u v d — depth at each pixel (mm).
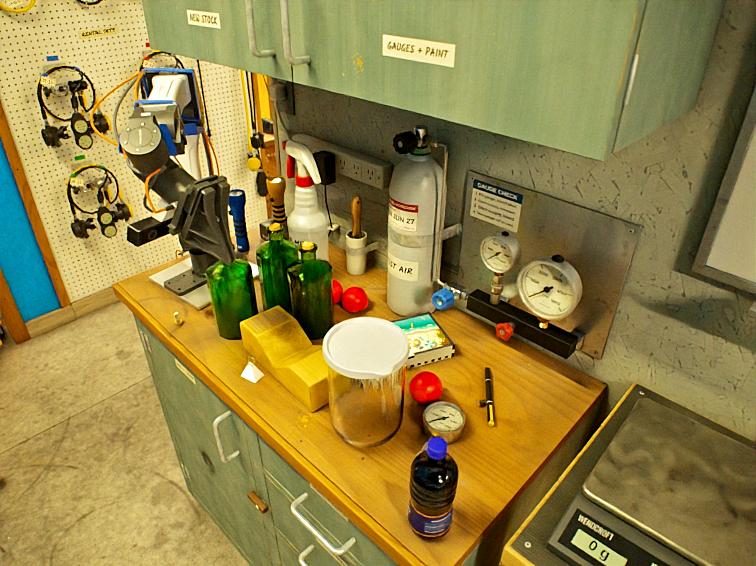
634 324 866
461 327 1088
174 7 948
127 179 2519
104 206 2363
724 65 638
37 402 2092
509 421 872
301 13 719
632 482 664
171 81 949
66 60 2130
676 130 709
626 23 441
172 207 768
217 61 914
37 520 1648
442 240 1043
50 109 2158
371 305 1152
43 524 1637
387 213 1195
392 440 837
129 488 1764
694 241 747
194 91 1014
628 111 501
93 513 1678
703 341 792
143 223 814
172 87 928
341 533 871
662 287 808
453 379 957
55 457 1864
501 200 954
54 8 2025
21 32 1975
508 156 916
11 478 1780
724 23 621
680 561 589
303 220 1116
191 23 926
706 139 686
